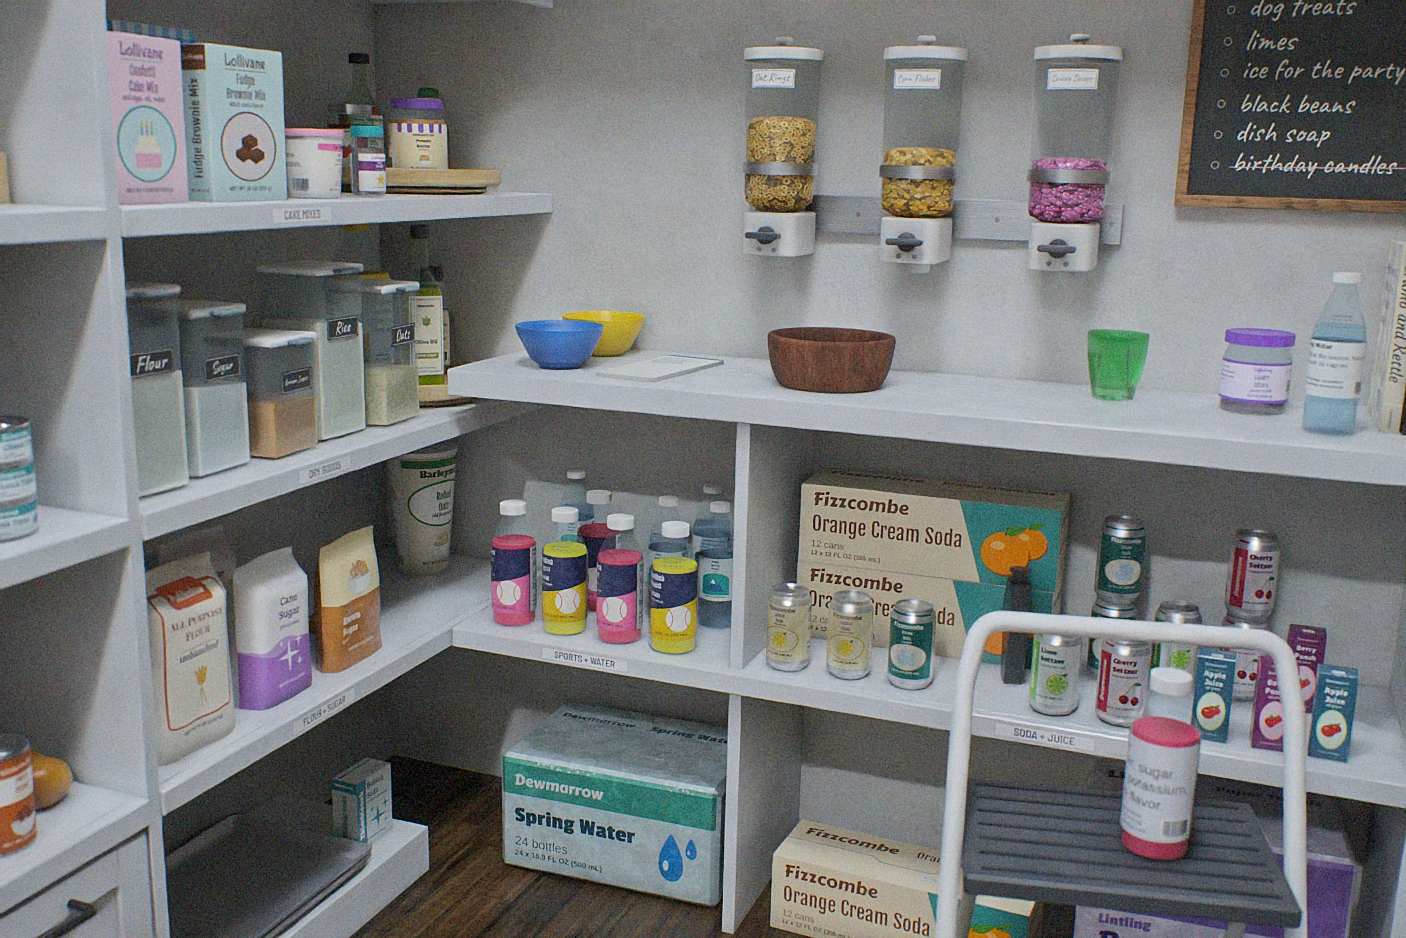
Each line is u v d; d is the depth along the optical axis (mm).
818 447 2289
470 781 2640
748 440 1966
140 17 1930
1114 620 1505
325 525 2456
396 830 2278
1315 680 1920
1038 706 1902
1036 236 1961
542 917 2176
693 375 2101
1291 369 1883
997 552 2059
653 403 1987
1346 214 1932
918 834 2363
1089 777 2102
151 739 1594
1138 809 1453
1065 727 1864
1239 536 1938
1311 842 1895
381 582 2417
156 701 1666
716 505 2188
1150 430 1749
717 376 2097
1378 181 1899
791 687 1997
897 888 2059
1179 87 1978
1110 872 1434
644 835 2217
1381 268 1930
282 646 1866
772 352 1998
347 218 1834
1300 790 1447
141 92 1535
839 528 2139
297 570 1903
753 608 2064
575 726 2391
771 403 1921
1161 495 2102
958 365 2176
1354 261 1940
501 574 2185
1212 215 1996
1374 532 2002
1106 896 1401
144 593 1559
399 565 2479
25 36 1440
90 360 1497
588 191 2349
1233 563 1943
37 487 1563
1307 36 1895
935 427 1842
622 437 2420
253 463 1799
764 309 2276
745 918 2187
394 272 2523
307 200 1793
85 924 1536
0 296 1526
